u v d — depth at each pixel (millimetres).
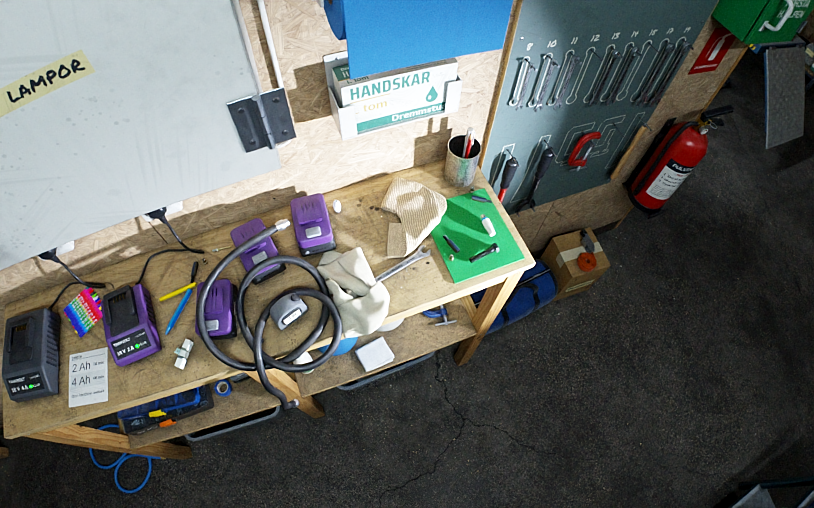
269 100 379
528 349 1791
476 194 1000
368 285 845
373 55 515
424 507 1473
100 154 345
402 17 480
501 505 1478
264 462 1530
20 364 695
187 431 1149
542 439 1604
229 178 447
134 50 281
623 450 1575
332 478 1515
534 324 1847
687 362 1760
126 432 1088
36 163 315
